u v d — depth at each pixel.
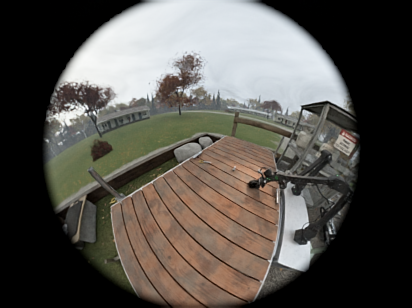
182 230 0.322
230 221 0.367
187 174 0.763
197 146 1.647
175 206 0.468
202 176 0.744
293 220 0.202
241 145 1.366
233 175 0.742
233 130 1.884
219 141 1.504
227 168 0.838
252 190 0.560
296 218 0.198
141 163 1.233
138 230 0.252
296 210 0.249
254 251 0.157
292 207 0.291
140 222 0.305
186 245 0.240
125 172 0.983
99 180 0.244
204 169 0.832
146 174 1.326
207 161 0.954
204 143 2.120
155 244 0.211
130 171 1.065
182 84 9.186
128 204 0.388
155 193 0.540
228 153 1.127
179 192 0.579
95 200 0.457
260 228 0.272
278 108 17.866
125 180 1.005
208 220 0.387
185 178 0.717
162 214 0.398
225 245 0.233
